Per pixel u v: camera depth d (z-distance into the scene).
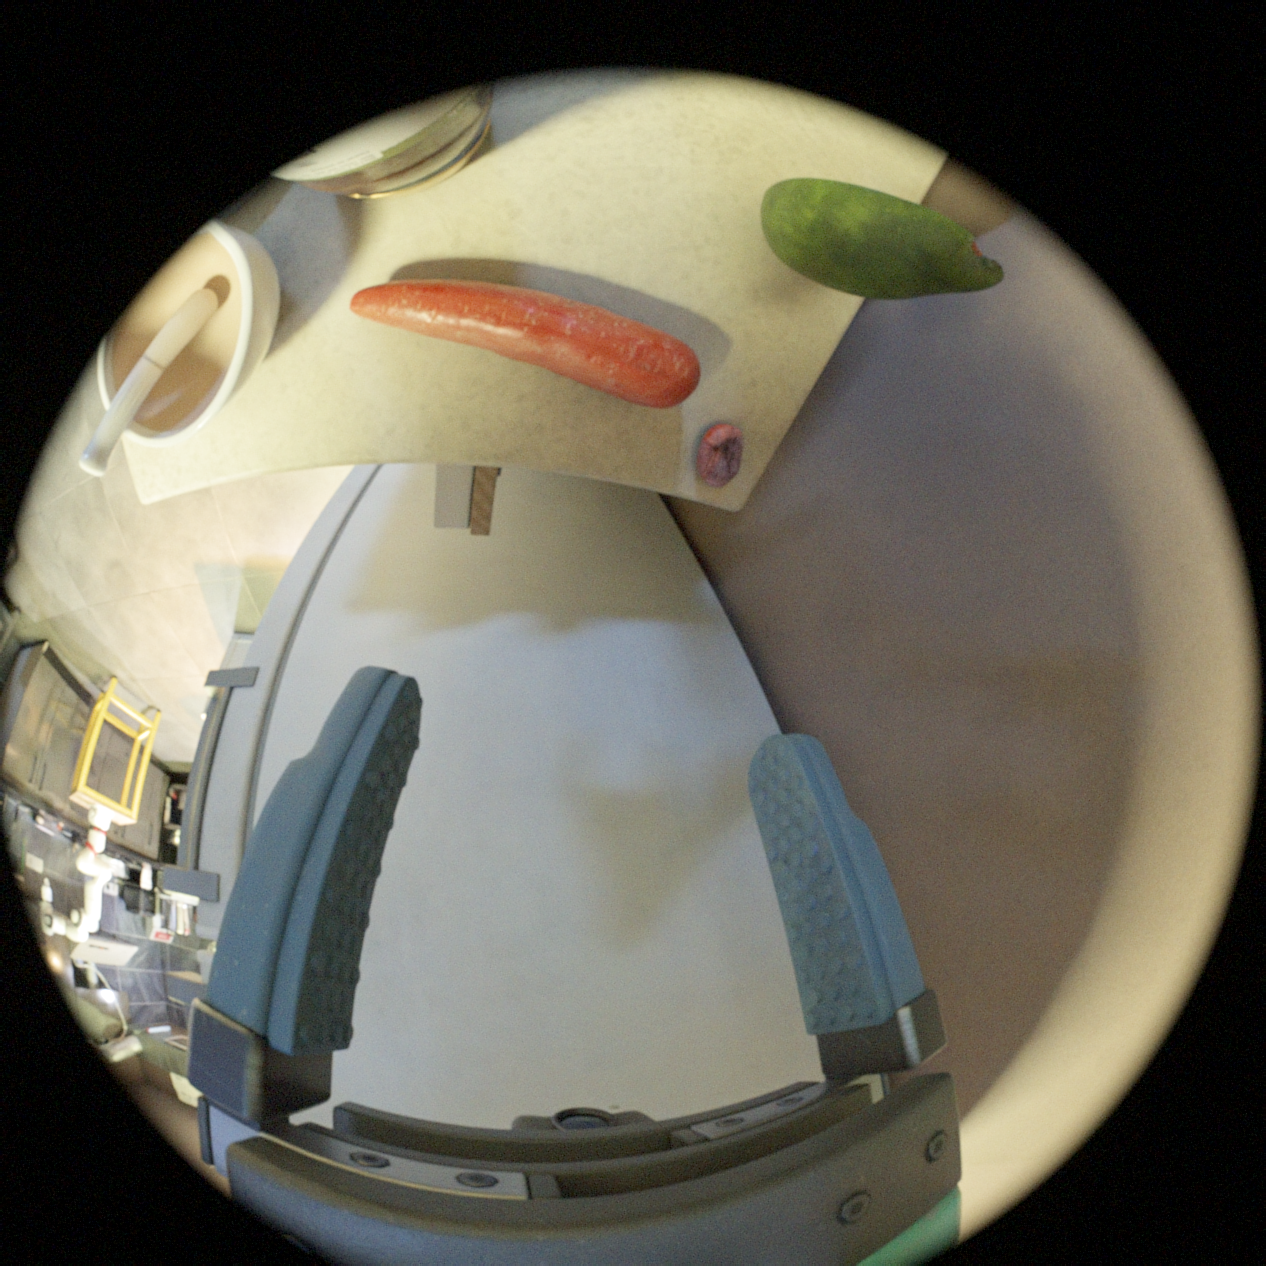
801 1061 0.236
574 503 0.626
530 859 0.291
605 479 0.197
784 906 0.060
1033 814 0.194
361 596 0.373
